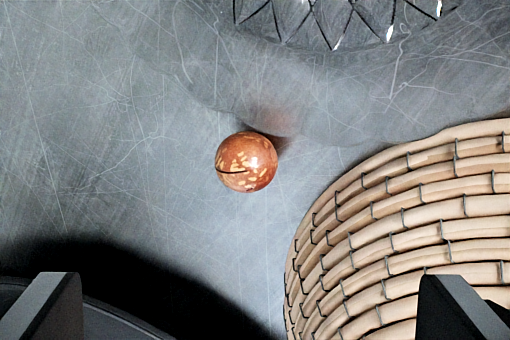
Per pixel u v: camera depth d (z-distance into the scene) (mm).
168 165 302
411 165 228
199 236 324
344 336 232
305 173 270
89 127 309
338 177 264
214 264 332
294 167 271
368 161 247
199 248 329
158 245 342
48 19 279
